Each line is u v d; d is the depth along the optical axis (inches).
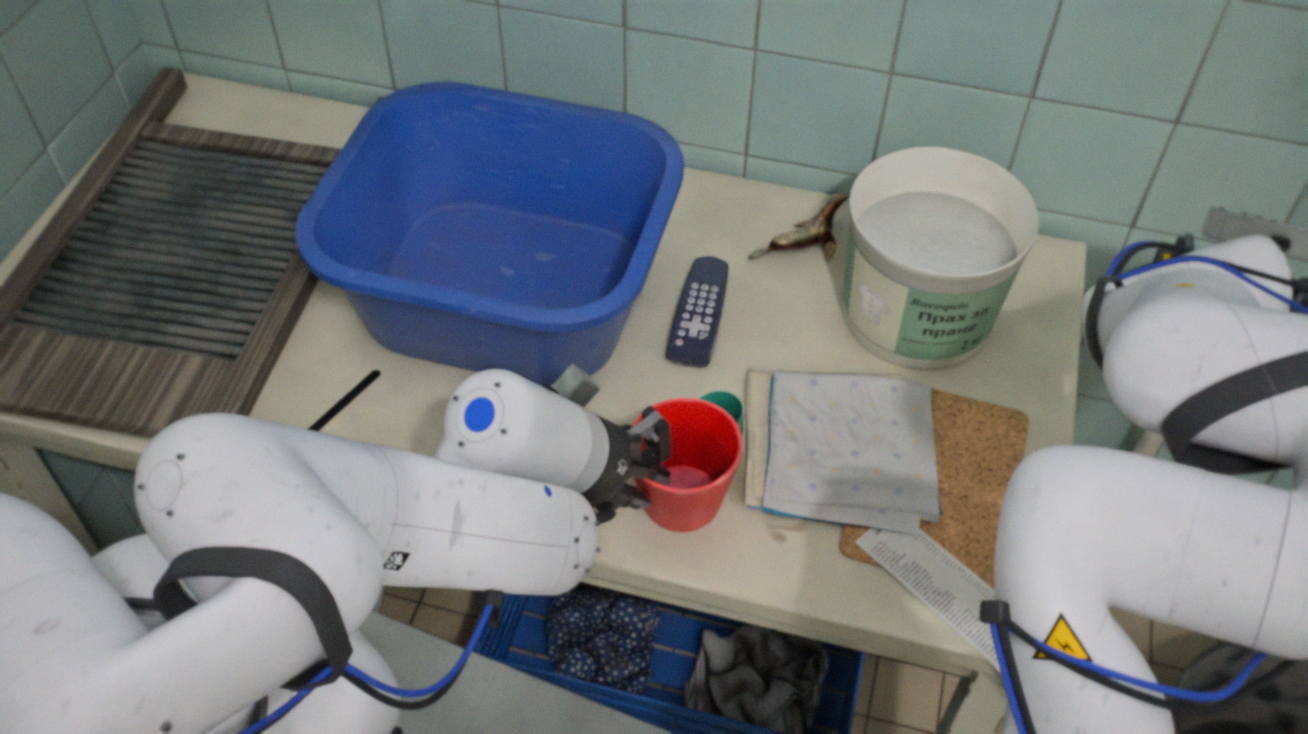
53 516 58.99
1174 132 51.98
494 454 33.92
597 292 54.35
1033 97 52.57
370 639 46.15
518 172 56.02
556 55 57.52
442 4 57.03
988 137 54.61
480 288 54.40
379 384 51.08
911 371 51.92
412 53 59.73
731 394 48.90
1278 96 49.46
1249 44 48.13
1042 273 55.69
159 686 21.28
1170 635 76.47
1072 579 24.60
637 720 44.26
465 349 50.06
